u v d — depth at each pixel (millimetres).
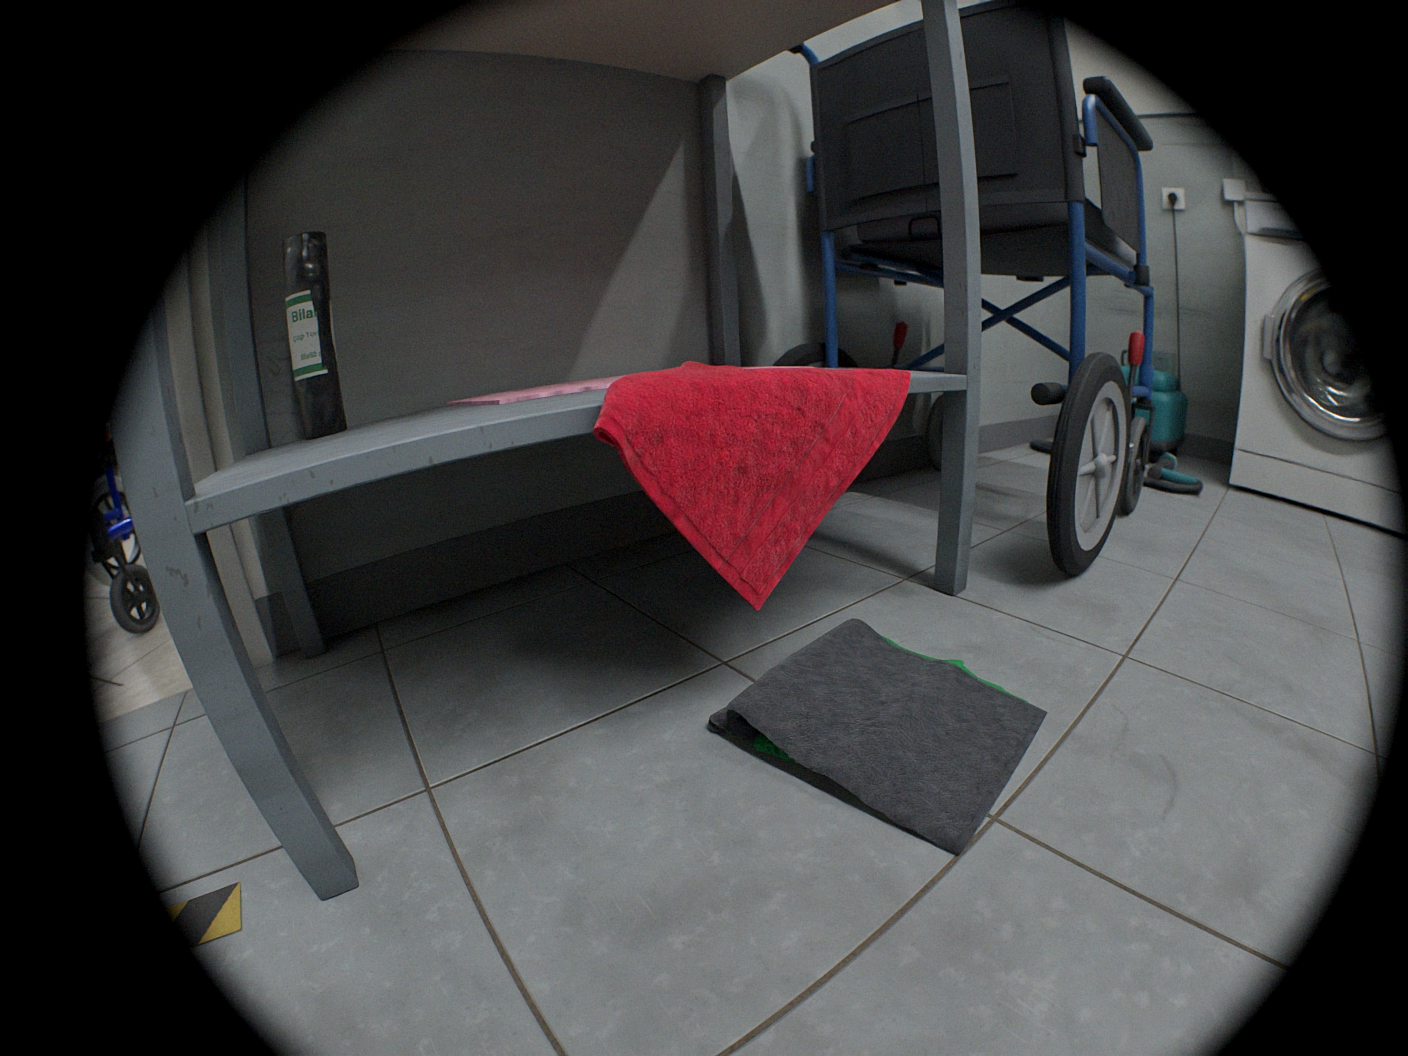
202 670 209
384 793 384
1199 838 292
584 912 297
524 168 607
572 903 303
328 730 457
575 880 320
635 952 272
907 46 586
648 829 362
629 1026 229
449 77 485
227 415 478
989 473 1315
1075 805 347
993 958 251
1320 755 327
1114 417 683
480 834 352
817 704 435
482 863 328
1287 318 906
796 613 656
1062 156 525
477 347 665
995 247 752
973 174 484
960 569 667
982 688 464
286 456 313
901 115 653
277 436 529
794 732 411
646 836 356
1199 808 317
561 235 679
